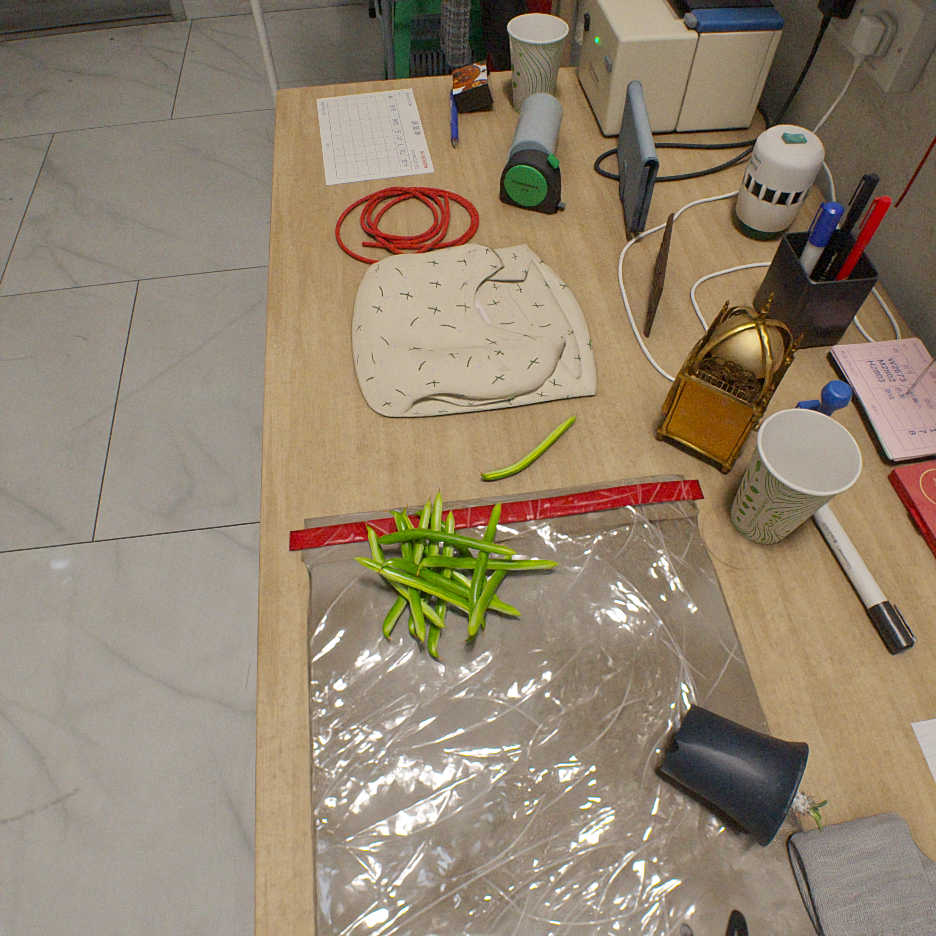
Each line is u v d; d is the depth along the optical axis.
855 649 0.548
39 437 1.582
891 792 0.490
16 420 1.609
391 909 0.455
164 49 2.551
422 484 0.634
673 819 0.483
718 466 0.643
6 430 1.594
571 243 0.810
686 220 0.833
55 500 1.491
